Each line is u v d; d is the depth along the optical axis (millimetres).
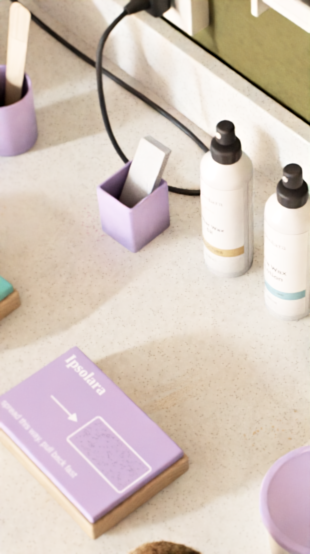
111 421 1311
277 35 1412
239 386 1376
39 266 1456
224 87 1488
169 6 1462
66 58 1627
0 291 1394
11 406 1318
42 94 1594
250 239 1424
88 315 1421
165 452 1293
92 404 1321
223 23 1467
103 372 1342
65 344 1401
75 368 1343
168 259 1464
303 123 1452
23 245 1471
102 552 1273
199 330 1413
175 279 1449
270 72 1456
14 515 1293
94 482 1274
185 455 1302
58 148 1549
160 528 1287
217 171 1346
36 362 1388
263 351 1400
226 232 1397
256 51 1453
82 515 1265
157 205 1447
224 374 1384
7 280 1445
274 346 1404
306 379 1382
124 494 1268
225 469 1323
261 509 1228
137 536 1282
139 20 1534
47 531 1284
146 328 1413
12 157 1540
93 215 1495
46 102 1587
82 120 1573
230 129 1319
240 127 1509
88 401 1323
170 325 1416
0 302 1397
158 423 1350
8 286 1397
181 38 1519
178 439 1341
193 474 1319
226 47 1487
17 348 1397
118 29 1574
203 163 1357
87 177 1525
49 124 1568
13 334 1407
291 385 1378
